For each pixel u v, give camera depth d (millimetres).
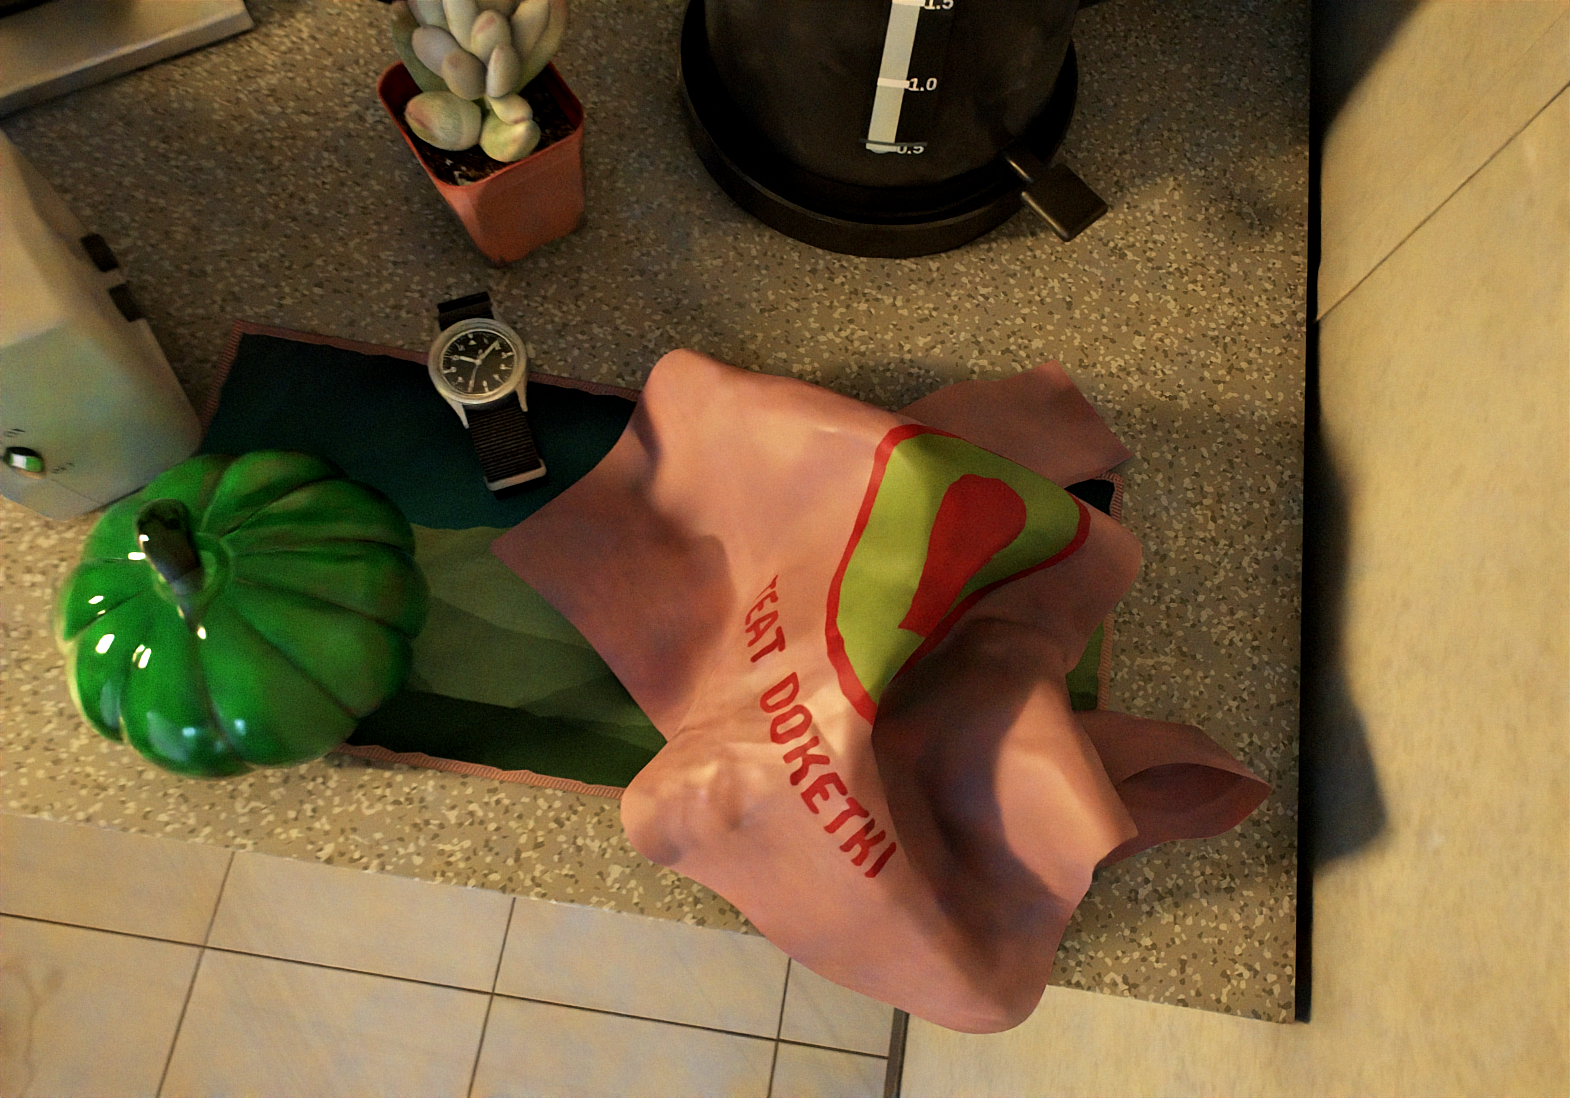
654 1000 1196
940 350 446
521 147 371
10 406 326
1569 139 323
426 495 411
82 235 381
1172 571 424
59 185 440
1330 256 463
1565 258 315
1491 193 357
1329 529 427
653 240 452
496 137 377
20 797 370
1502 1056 287
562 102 406
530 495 414
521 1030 1178
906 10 349
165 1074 1144
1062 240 422
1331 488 431
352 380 423
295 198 446
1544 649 297
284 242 439
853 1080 1187
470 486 413
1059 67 422
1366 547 397
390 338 430
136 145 448
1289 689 413
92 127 449
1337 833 384
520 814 380
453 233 446
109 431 361
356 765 381
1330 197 476
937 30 356
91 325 326
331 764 380
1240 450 442
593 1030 1183
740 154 448
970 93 387
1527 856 290
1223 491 436
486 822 378
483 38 357
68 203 438
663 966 1207
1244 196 479
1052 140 455
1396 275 409
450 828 377
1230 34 506
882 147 405
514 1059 1169
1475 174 368
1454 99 390
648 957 1209
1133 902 385
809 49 375
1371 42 462
